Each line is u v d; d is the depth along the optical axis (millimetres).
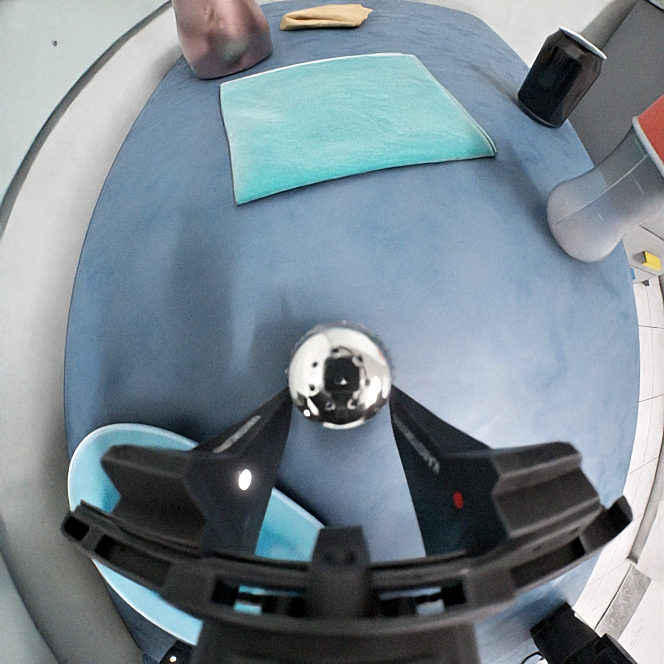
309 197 175
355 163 168
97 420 169
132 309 177
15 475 116
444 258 162
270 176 168
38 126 102
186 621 128
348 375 83
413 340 158
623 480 121
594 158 345
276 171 168
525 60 306
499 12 201
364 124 175
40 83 77
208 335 169
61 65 85
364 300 163
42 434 167
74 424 171
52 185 159
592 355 143
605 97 210
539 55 103
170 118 206
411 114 174
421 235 165
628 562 496
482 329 155
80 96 140
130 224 189
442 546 60
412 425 89
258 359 164
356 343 85
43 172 141
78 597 120
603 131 273
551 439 140
